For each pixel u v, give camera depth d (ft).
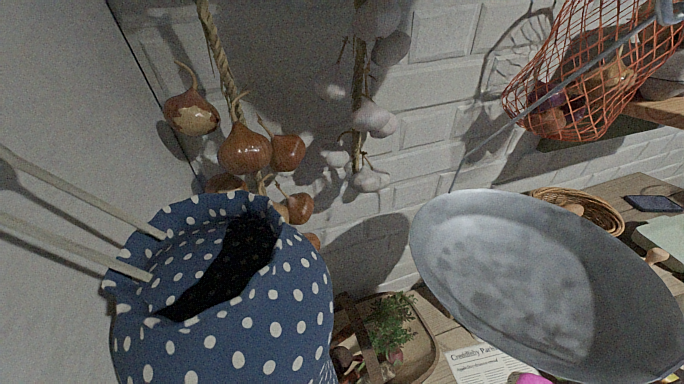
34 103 0.448
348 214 1.656
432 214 1.220
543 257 1.110
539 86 1.124
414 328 2.080
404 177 1.609
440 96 1.325
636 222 2.008
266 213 0.475
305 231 1.630
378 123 0.903
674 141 2.419
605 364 0.726
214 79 0.975
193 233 0.547
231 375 0.333
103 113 0.630
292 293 0.408
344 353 1.962
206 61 0.933
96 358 0.448
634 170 2.537
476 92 1.379
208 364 0.326
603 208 1.855
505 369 1.989
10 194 0.374
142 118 0.818
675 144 2.462
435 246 1.181
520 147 1.774
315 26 0.972
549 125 1.228
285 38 0.966
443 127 1.461
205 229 0.565
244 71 0.995
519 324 0.913
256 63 0.986
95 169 0.557
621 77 1.043
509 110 1.536
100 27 0.706
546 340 0.856
